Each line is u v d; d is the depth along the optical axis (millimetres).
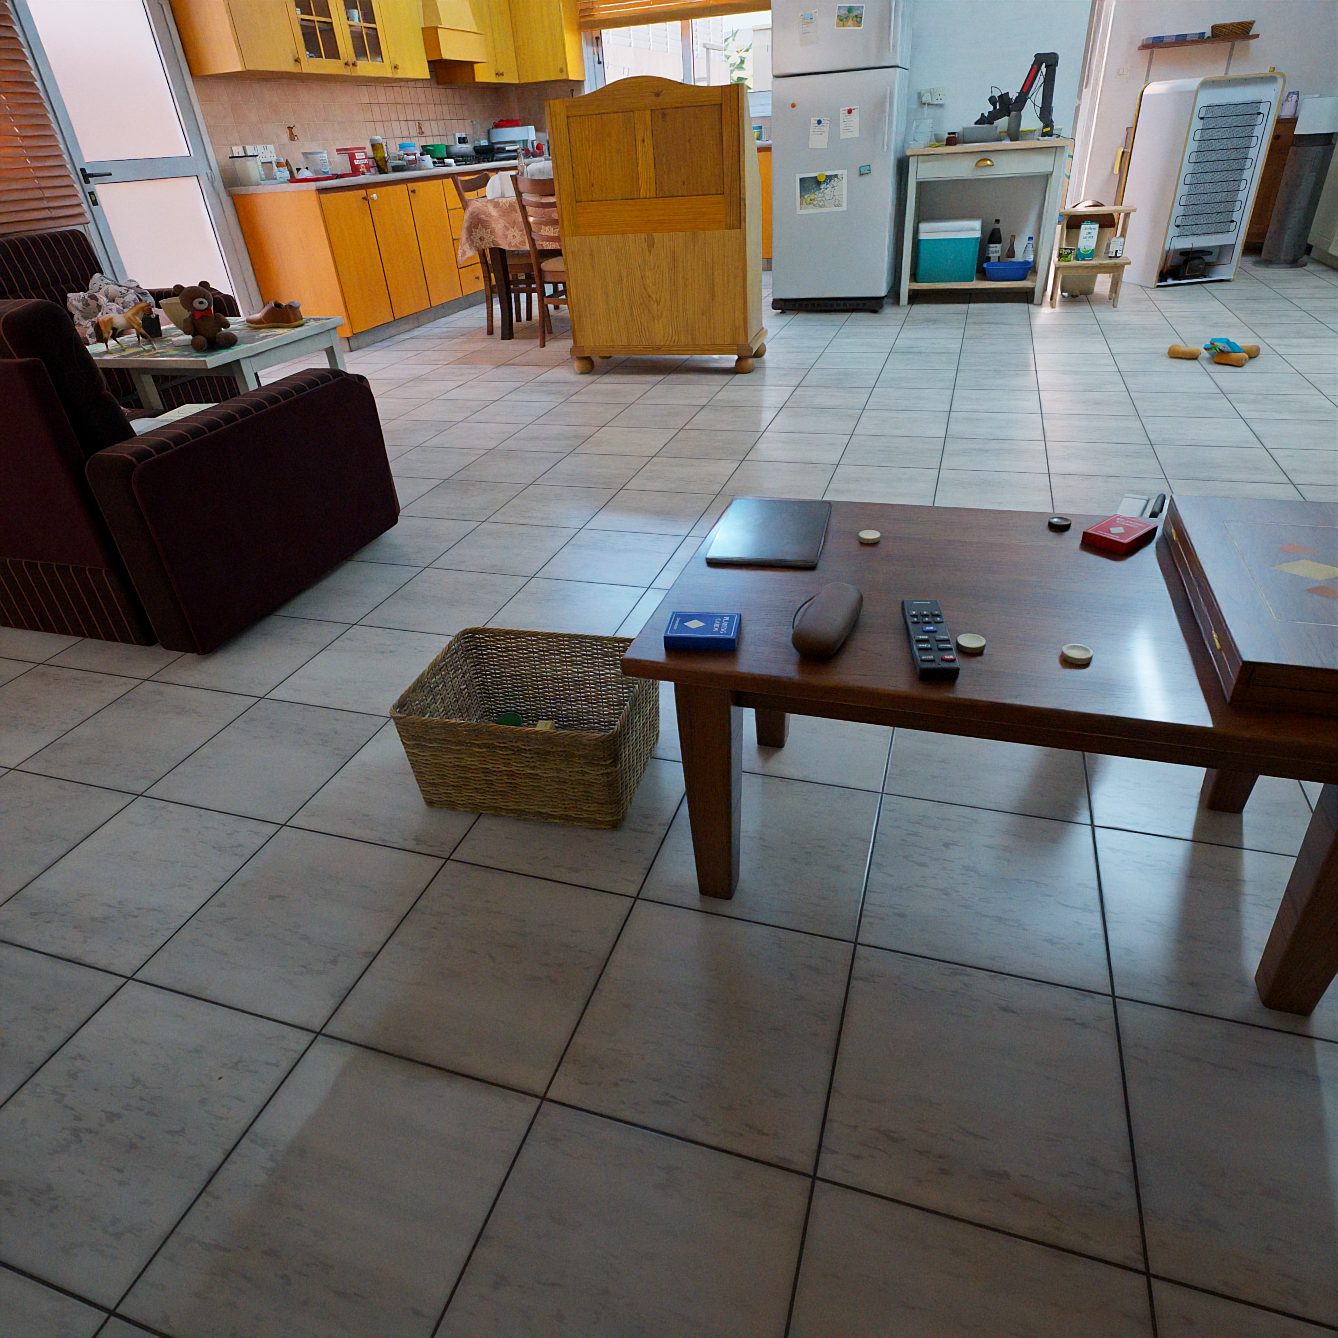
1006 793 1513
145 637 2086
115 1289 931
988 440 3129
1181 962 1195
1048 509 2561
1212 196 5167
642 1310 883
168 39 4506
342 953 1304
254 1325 893
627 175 3863
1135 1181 957
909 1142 1010
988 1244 914
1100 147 6454
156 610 2015
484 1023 1184
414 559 2547
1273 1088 1036
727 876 1314
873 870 1378
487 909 1360
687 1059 1118
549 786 1462
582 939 1297
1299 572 1041
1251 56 5938
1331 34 5761
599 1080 1101
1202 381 3594
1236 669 904
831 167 4951
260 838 1538
